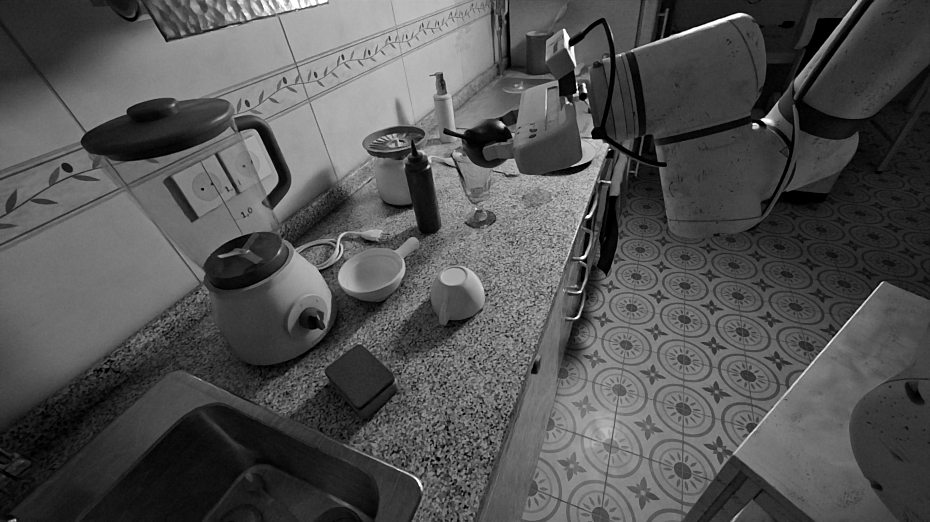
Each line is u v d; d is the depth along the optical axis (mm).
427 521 425
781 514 436
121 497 494
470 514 426
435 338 623
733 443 1294
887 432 282
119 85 552
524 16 1753
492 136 499
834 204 2266
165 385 595
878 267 1850
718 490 506
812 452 451
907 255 1895
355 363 560
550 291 682
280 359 593
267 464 654
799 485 427
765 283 1834
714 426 1342
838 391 505
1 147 461
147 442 524
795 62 2213
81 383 559
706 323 1684
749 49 381
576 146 427
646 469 1255
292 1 577
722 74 393
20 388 514
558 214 866
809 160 448
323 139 919
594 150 1061
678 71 403
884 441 286
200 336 672
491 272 735
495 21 1642
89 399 571
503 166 1073
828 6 1963
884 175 2455
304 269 602
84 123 525
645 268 1986
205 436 582
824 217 2180
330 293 662
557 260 745
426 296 700
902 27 337
